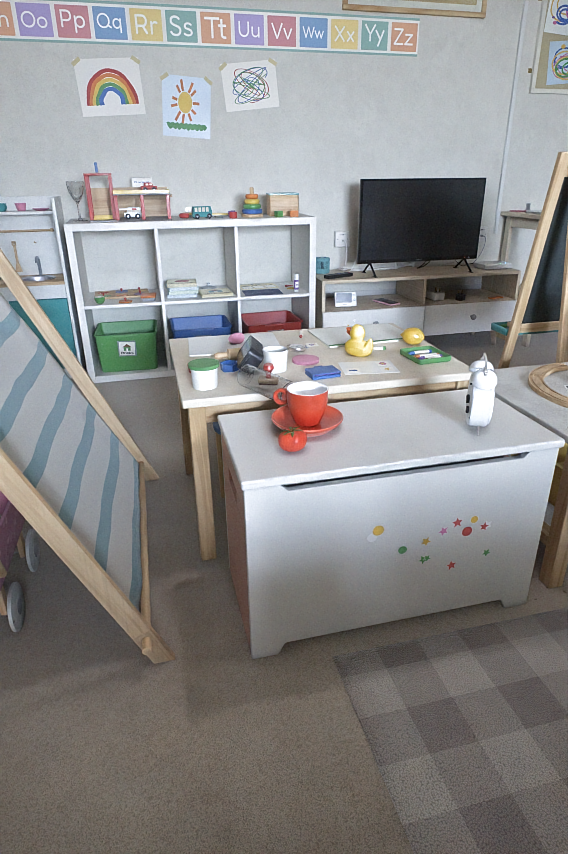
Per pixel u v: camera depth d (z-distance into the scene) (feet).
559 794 3.107
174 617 4.398
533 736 3.430
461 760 3.295
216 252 10.260
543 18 9.966
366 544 3.840
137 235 9.819
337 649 4.087
